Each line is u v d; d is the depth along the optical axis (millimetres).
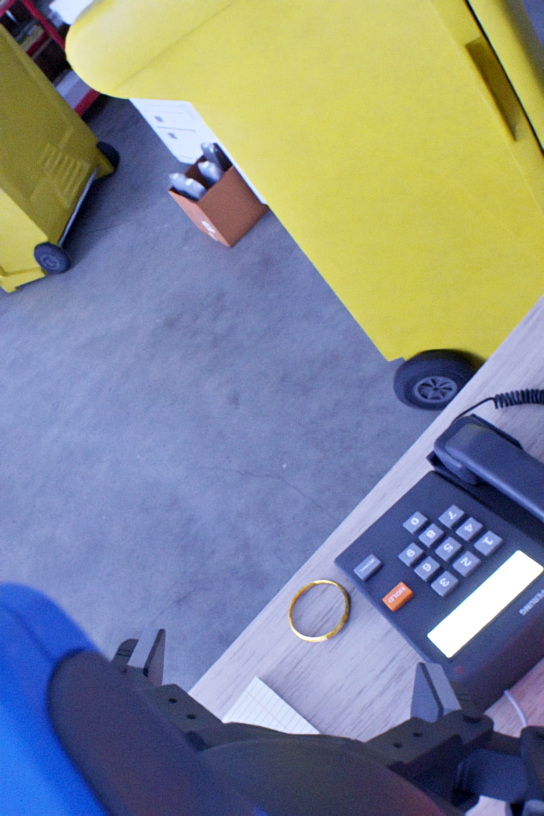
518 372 786
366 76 1361
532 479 629
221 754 142
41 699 74
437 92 1356
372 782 131
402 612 673
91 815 67
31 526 2948
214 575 2202
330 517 2052
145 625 2269
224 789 85
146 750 81
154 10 1323
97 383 3226
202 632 2115
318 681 741
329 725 708
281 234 2952
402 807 127
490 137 1403
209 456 2503
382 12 1263
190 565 2285
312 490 2143
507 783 197
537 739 195
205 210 3016
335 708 714
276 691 764
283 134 1504
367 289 1770
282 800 123
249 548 2174
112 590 2447
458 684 241
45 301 4038
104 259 3854
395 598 684
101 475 2836
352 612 759
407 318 1817
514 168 1442
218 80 1422
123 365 3170
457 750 190
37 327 3923
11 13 5645
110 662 87
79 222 4334
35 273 4160
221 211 3040
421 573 681
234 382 2634
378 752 173
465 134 1409
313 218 1645
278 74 1391
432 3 1218
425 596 667
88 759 70
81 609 2493
